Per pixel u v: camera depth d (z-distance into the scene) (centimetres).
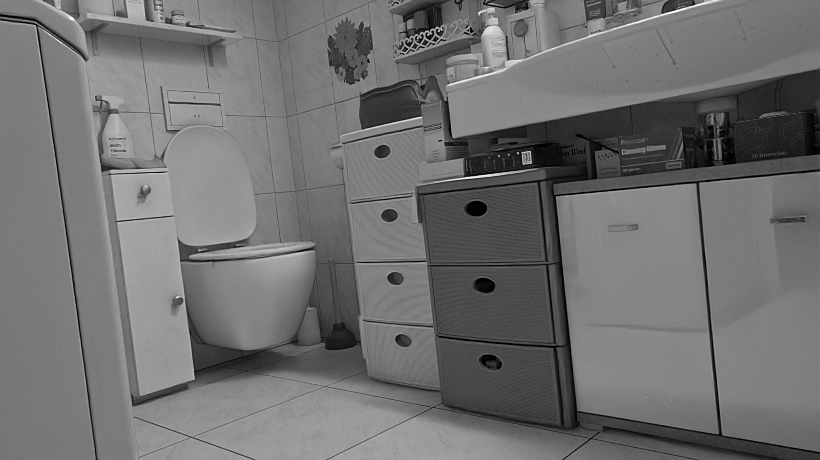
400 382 191.4
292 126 275.5
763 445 118.5
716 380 132.1
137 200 204.0
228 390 209.0
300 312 223.0
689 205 122.5
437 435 149.5
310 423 167.7
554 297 142.1
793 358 113.5
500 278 150.3
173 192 231.9
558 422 144.0
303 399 189.7
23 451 66.5
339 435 156.5
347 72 248.0
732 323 119.7
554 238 142.0
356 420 166.0
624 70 122.1
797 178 110.0
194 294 225.9
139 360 202.2
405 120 178.4
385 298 191.3
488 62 166.2
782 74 111.2
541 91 142.7
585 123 173.2
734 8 103.2
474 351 157.4
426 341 182.4
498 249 149.7
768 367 116.4
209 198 242.1
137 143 228.6
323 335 276.9
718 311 121.1
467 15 195.4
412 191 179.6
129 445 74.4
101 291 72.9
